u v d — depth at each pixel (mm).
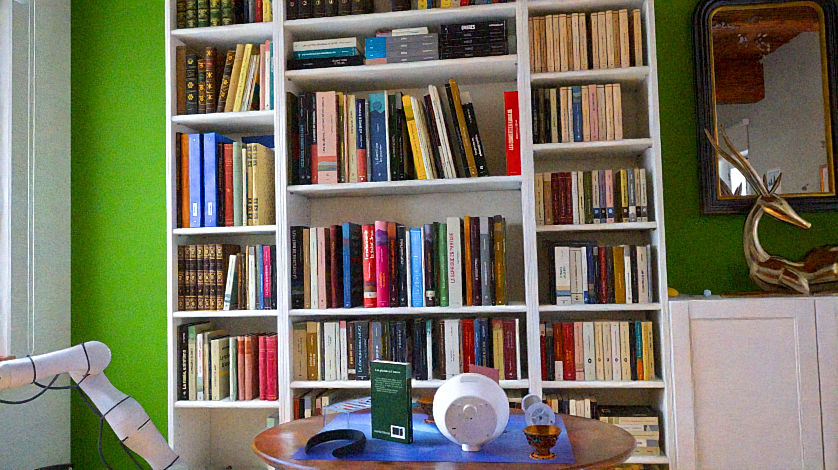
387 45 2193
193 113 2292
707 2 2247
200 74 2302
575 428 1725
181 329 2261
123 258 2571
